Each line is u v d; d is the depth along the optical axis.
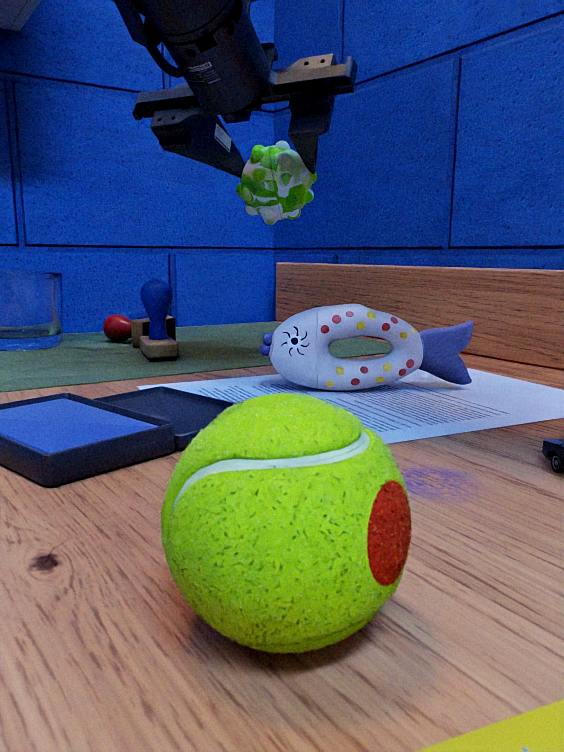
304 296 0.919
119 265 0.889
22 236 0.816
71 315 0.865
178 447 0.337
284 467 0.147
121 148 0.865
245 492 0.145
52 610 0.189
